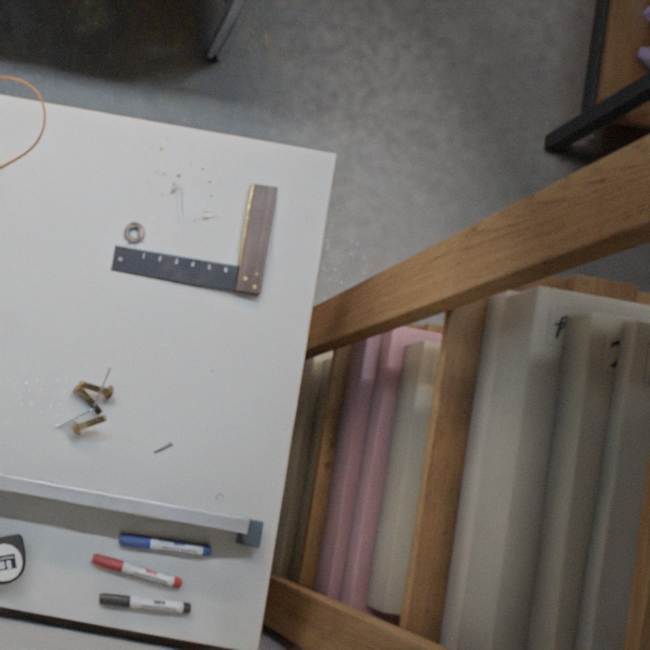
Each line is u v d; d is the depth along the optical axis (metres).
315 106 2.292
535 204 0.990
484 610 1.111
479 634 1.112
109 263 1.369
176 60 2.301
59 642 1.244
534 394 1.109
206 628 1.329
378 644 1.181
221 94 2.294
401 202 2.274
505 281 1.049
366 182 2.278
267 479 1.346
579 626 1.035
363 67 2.300
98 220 1.374
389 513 1.494
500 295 1.212
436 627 1.212
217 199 1.377
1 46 2.303
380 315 1.379
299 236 1.373
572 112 2.292
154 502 1.282
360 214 2.272
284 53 2.303
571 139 2.201
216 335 1.362
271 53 2.302
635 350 1.039
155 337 1.361
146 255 1.367
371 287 1.438
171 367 1.358
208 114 2.290
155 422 1.352
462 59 2.302
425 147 2.285
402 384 1.536
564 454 1.074
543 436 1.106
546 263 0.959
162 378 1.357
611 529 1.023
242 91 2.295
